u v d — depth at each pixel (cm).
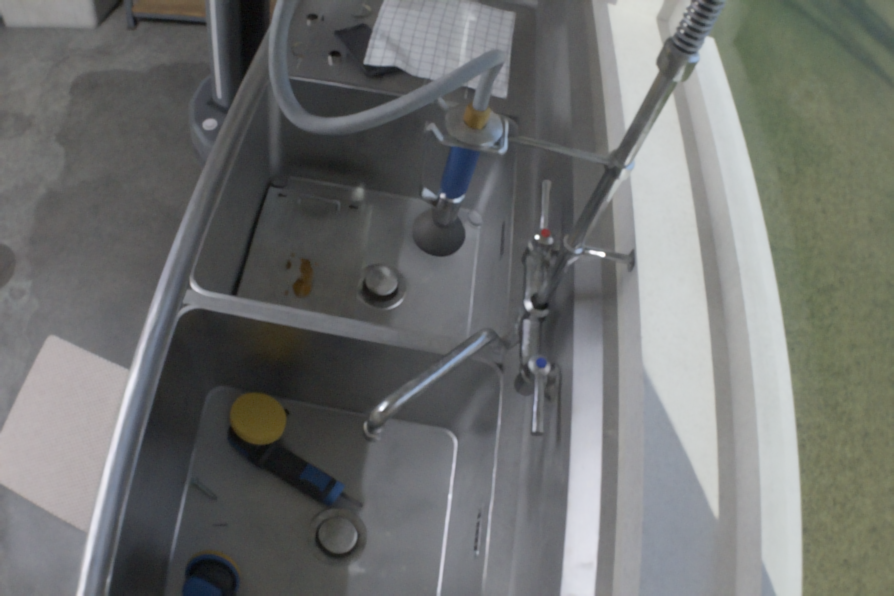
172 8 250.7
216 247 115.7
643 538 56.9
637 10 100.9
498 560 88.3
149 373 92.4
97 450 167.0
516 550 87.7
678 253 75.0
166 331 97.2
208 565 102.2
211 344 111.3
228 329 105.6
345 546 112.9
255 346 109.7
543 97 129.6
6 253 193.0
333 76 131.3
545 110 125.5
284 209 148.2
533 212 120.9
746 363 64.6
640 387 69.5
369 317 140.5
